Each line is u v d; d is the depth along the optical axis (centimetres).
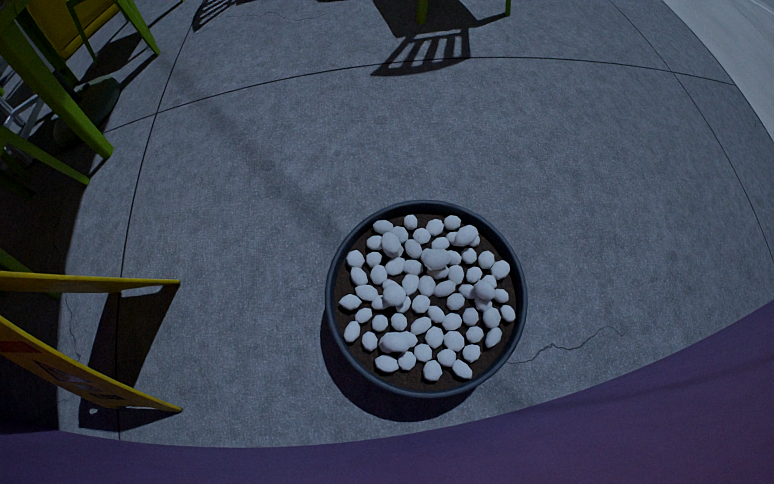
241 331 78.3
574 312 79.5
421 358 62.7
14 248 87.2
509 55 116.4
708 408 26.0
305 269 84.4
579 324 78.3
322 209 90.7
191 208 91.5
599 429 36.8
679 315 77.8
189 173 96.4
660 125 105.5
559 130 101.8
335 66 113.1
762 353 32.8
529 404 71.4
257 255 85.8
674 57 126.9
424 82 109.2
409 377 63.1
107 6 144.2
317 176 94.7
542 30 125.1
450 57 114.8
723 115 112.2
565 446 34.8
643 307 79.2
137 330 77.4
